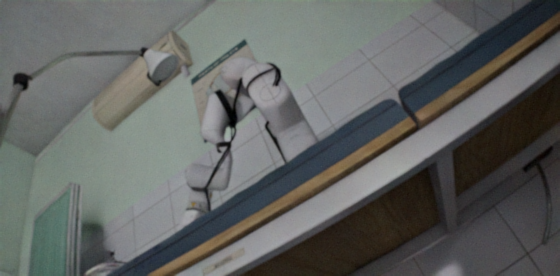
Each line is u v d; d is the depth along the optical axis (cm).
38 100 259.9
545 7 40.2
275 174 51.2
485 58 42.2
